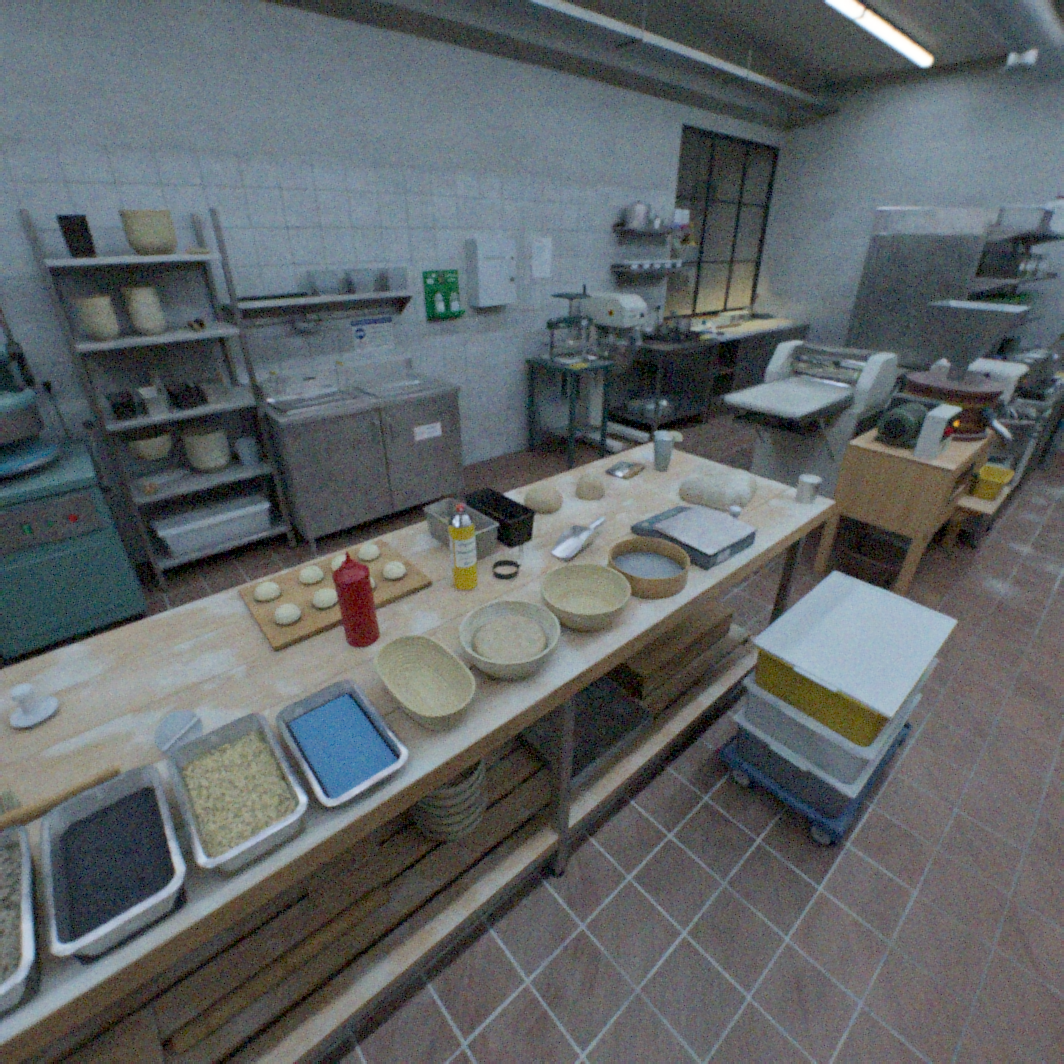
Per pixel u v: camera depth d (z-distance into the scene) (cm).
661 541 154.4
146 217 242.5
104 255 262.8
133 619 275.0
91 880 73.6
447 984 138.2
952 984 136.1
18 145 229.1
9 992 60.6
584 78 403.5
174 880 71.0
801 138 583.2
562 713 127.9
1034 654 249.6
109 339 250.0
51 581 238.3
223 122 274.3
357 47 300.8
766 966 141.3
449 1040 127.8
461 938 148.0
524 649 113.6
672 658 200.7
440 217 370.4
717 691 200.7
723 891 158.8
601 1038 128.2
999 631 265.3
